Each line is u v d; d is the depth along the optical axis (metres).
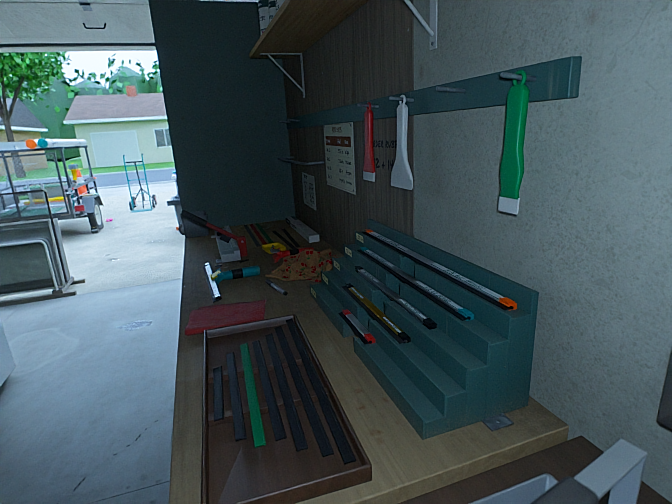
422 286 0.800
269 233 1.921
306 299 1.133
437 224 0.889
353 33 1.161
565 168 0.558
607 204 0.507
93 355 2.709
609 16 0.469
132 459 1.792
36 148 5.650
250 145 2.069
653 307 0.471
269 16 1.495
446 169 0.827
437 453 0.572
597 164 0.512
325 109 1.493
